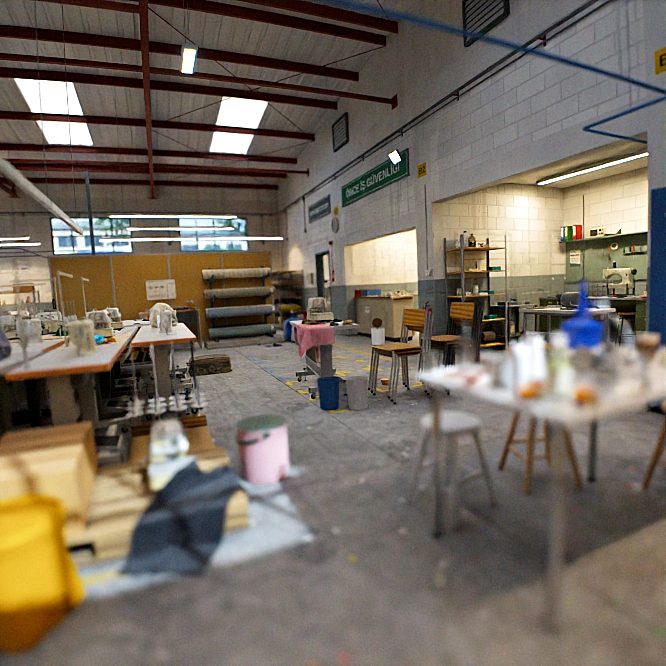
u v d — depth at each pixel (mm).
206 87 8074
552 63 4237
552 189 7394
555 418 1142
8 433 2176
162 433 2177
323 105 9039
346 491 2310
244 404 4239
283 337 9245
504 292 7107
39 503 1483
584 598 1402
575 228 7095
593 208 6994
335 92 6605
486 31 4978
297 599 1496
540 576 1534
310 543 1841
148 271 8744
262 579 1614
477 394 1432
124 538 1764
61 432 2165
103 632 1357
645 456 2493
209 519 1890
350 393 3856
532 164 4624
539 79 4407
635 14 3415
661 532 1730
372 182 7997
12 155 9790
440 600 1452
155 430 2213
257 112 9349
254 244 13923
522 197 7126
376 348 4131
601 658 1158
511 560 1641
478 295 6390
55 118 8344
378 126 7623
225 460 2465
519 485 2256
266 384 5112
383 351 4087
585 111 3971
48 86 7478
